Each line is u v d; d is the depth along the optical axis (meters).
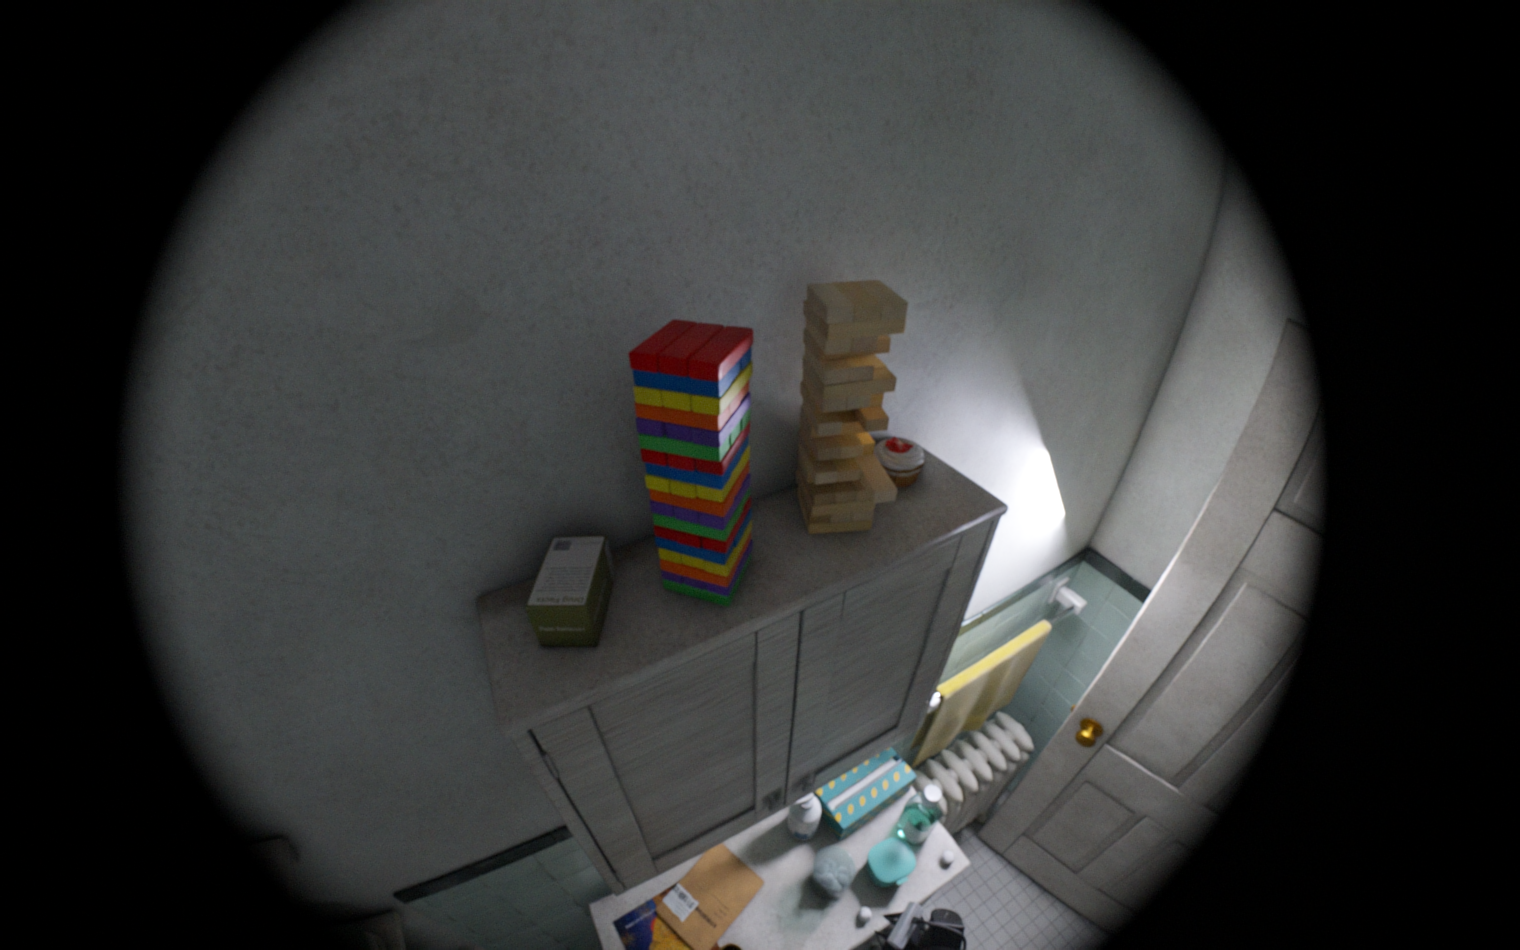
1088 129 0.614
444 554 0.520
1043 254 0.696
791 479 0.697
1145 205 0.751
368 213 0.348
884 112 0.485
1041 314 0.763
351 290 0.369
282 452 0.400
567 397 0.495
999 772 1.537
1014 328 0.749
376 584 0.501
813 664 0.631
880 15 0.431
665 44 0.376
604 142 0.396
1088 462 1.118
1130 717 1.176
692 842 0.773
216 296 0.324
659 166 0.425
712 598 0.537
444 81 0.327
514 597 0.559
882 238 0.563
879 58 0.453
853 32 0.430
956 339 0.703
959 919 0.898
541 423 0.497
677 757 0.614
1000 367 0.782
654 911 1.077
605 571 0.535
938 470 0.712
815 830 1.175
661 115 0.404
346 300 0.370
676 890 1.109
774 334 0.565
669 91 0.396
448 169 0.358
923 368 0.702
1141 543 1.262
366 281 0.370
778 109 0.441
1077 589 1.476
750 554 0.585
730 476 0.464
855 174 0.508
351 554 0.473
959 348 0.715
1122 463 1.226
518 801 0.804
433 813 0.726
